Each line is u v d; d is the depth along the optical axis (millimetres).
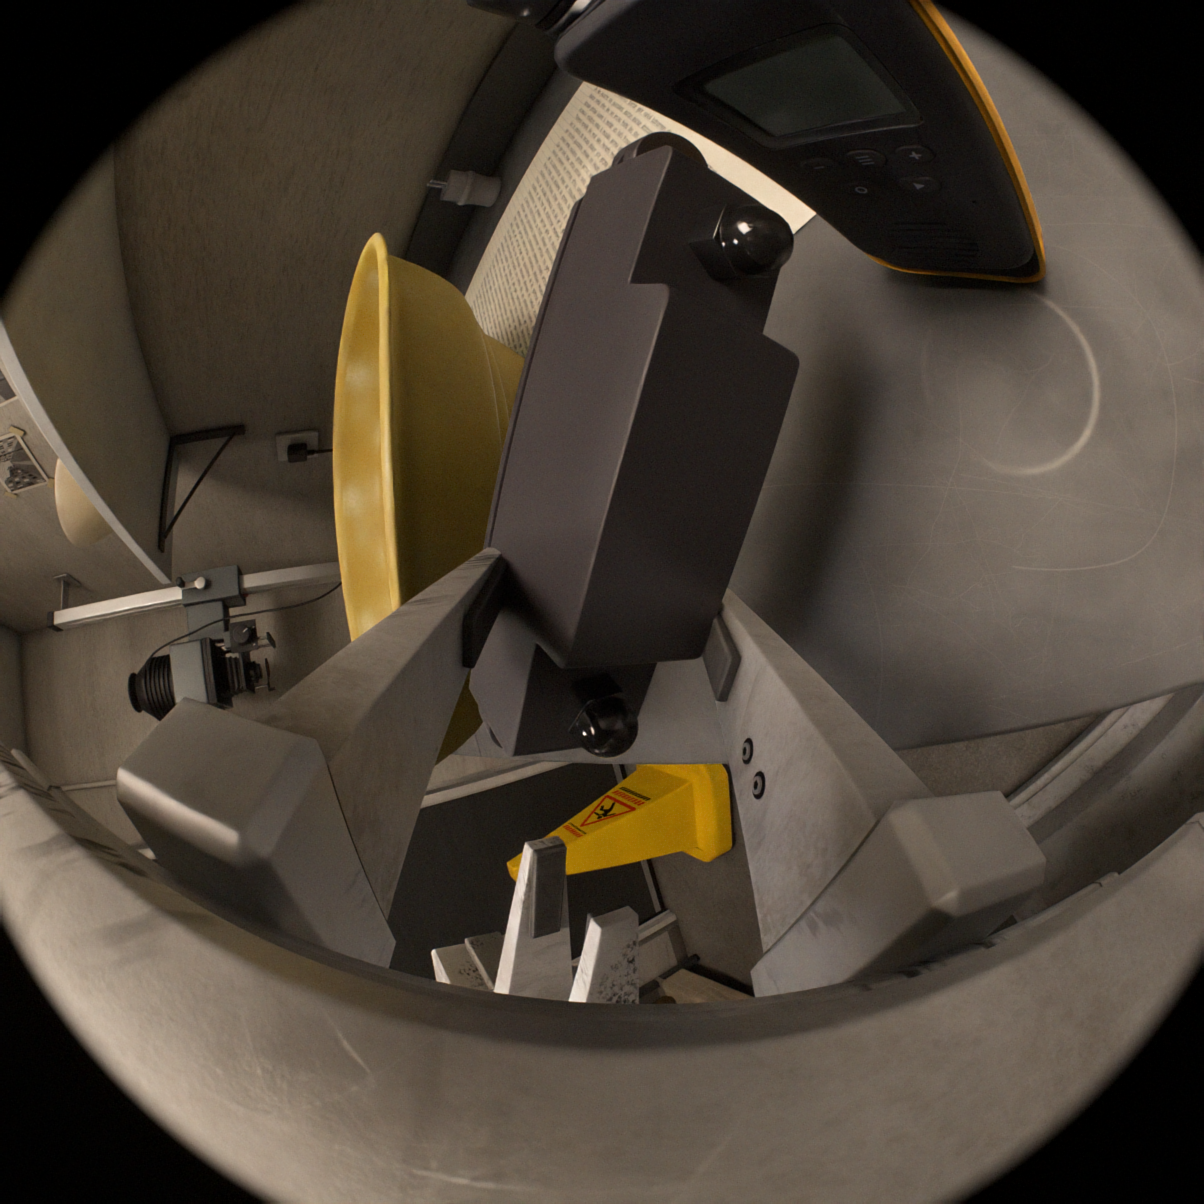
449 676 65
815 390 144
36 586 530
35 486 331
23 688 595
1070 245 53
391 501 117
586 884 1628
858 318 123
